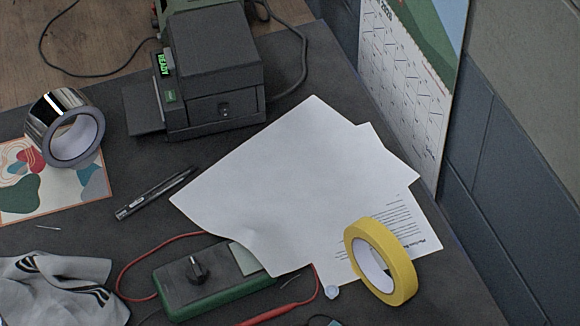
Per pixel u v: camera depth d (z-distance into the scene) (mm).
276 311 1043
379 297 1055
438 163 1191
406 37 1165
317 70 1316
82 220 1146
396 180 1176
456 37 1015
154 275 1059
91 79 1457
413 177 1179
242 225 1116
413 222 1132
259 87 1182
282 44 1354
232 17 1197
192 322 1045
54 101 1143
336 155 1207
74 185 1184
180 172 1187
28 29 1545
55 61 1488
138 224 1140
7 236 1132
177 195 1169
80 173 1197
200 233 1127
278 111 1264
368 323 1039
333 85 1295
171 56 1182
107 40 1518
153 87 1266
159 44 1507
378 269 1063
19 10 1580
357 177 1181
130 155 1217
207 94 1165
